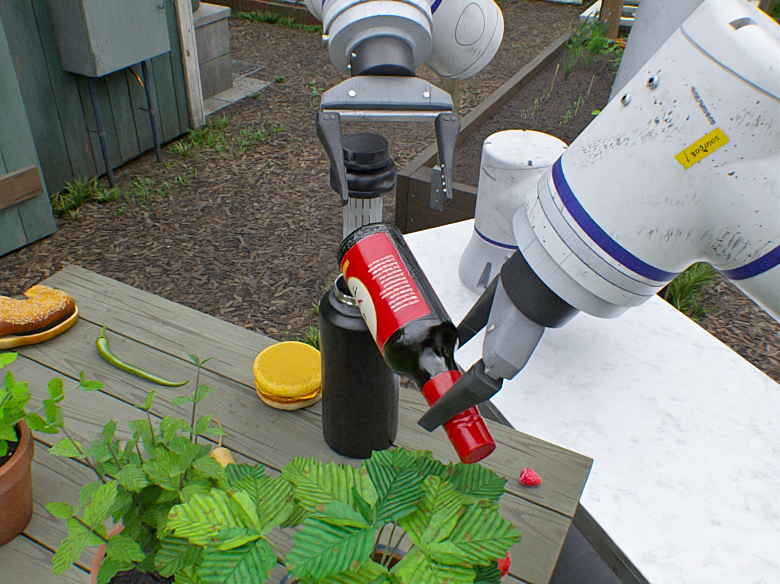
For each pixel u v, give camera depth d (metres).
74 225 2.891
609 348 1.290
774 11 6.165
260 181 3.261
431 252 1.536
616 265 0.400
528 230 0.431
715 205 0.365
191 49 3.438
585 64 3.520
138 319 1.107
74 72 2.829
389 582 0.480
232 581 0.478
